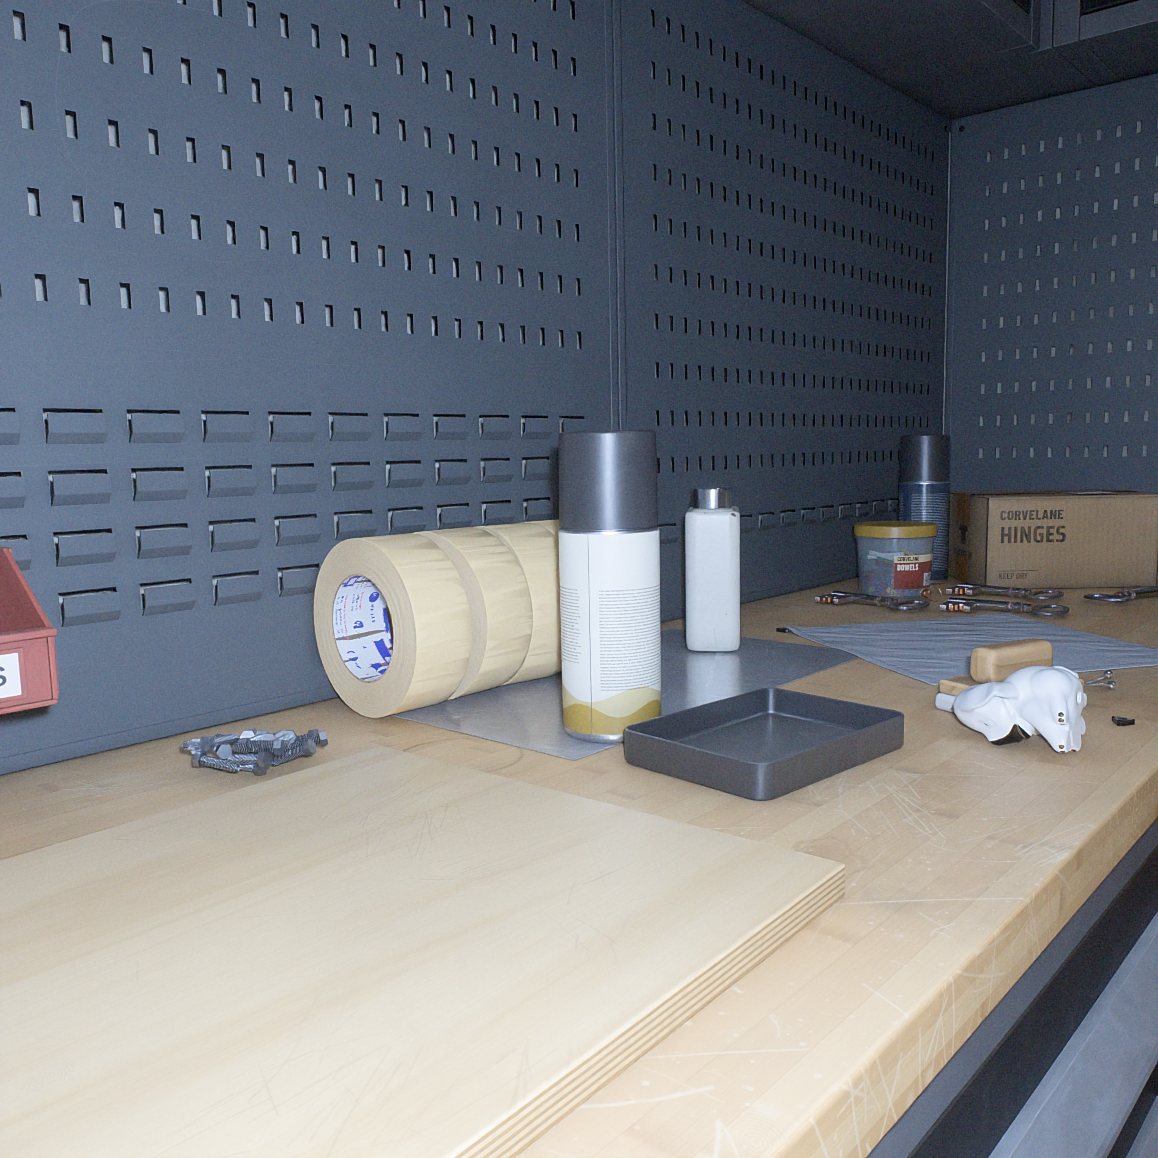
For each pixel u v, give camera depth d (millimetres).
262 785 550
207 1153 259
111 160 645
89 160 635
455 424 867
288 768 628
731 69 1144
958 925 405
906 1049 340
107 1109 278
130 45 649
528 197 921
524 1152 279
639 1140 283
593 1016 319
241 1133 267
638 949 361
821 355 1341
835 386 1375
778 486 1282
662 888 410
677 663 905
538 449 954
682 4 1070
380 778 557
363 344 798
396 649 708
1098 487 1513
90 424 641
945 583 1387
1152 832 654
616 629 650
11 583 523
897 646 959
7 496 608
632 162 1027
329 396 778
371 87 787
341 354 784
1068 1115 495
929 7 1185
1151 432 1459
